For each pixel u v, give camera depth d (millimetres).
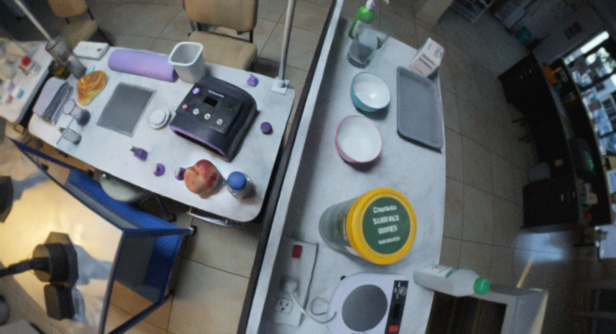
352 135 511
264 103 652
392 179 507
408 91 606
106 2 1514
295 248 387
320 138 499
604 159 947
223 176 564
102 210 794
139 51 573
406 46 686
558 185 1368
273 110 651
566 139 1299
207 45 980
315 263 416
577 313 1560
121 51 552
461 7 2690
